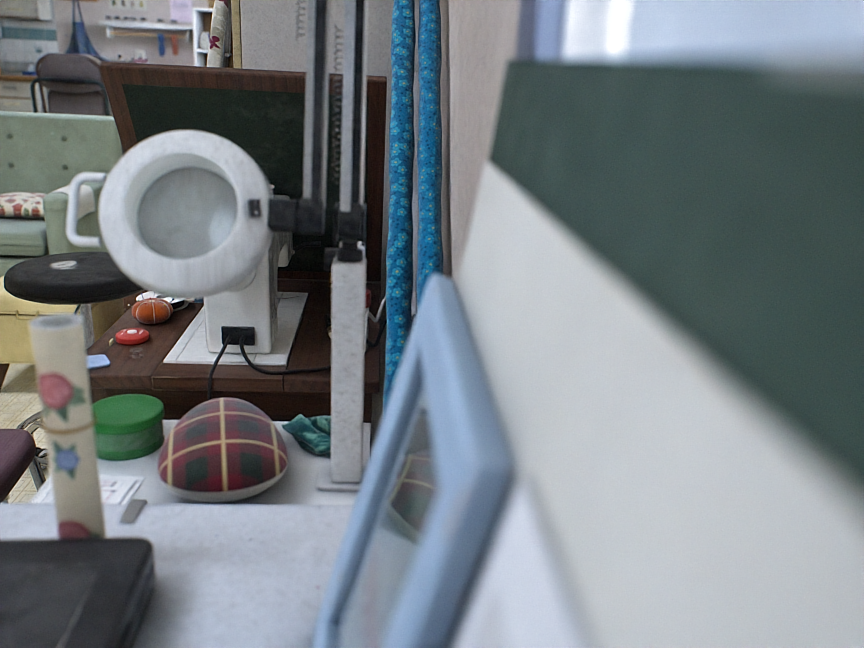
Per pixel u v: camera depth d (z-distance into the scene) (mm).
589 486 214
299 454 1005
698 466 156
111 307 2931
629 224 226
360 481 931
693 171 187
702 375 162
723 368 159
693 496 156
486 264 432
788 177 144
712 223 173
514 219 380
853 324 120
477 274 454
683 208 190
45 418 634
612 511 195
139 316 1287
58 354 611
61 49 7531
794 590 120
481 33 837
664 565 163
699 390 162
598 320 232
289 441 1038
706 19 363
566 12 452
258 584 687
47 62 4944
